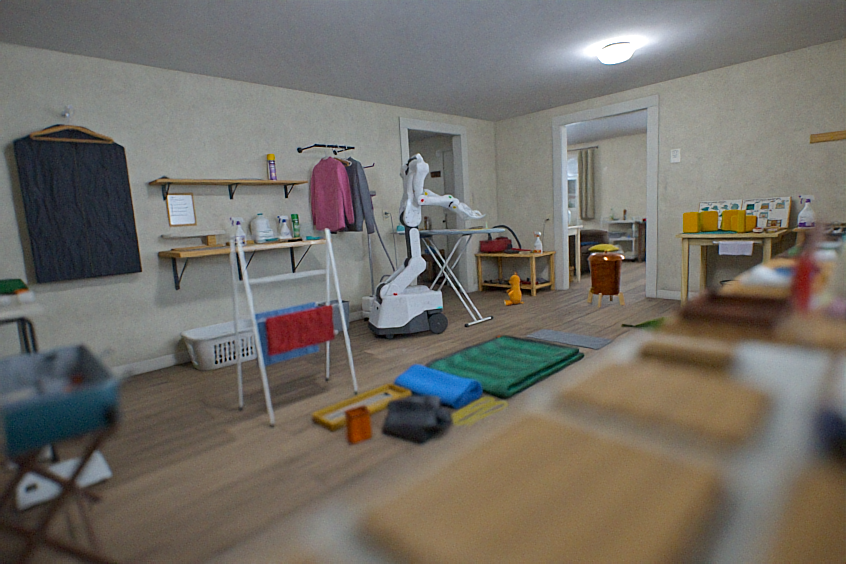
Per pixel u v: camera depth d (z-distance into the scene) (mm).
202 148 3609
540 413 636
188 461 2062
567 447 542
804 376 763
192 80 3530
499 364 2973
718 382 721
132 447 2229
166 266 3479
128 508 1737
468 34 3091
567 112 5398
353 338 4026
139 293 3364
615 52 3414
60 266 2944
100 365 1471
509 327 4078
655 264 4902
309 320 2568
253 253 3613
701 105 4408
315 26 2817
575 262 6823
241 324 3808
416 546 395
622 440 550
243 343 3670
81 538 1580
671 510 421
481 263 6031
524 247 6096
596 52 3613
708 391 689
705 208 4435
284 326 2463
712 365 788
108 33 2739
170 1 2402
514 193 6091
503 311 4742
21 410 1162
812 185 3903
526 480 481
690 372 769
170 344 3531
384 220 4938
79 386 1635
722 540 409
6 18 2478
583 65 3927
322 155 4362
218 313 3770
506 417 630
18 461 1619
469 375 2797
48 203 2883
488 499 453
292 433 2275
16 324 2899
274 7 2539
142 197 3342
